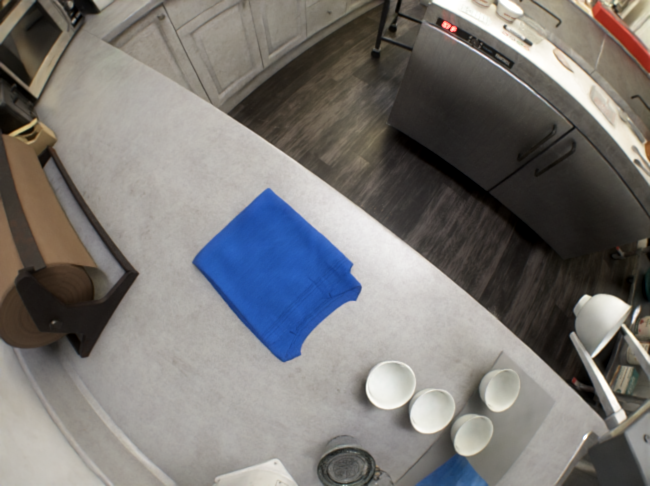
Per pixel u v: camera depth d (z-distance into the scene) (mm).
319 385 368
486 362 375
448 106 1006
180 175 436
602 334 153
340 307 394
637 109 541
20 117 357
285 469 332
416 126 1246
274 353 372
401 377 354
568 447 325
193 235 413
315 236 400
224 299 389
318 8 1354
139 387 355
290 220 408
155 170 439
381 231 419
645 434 74
